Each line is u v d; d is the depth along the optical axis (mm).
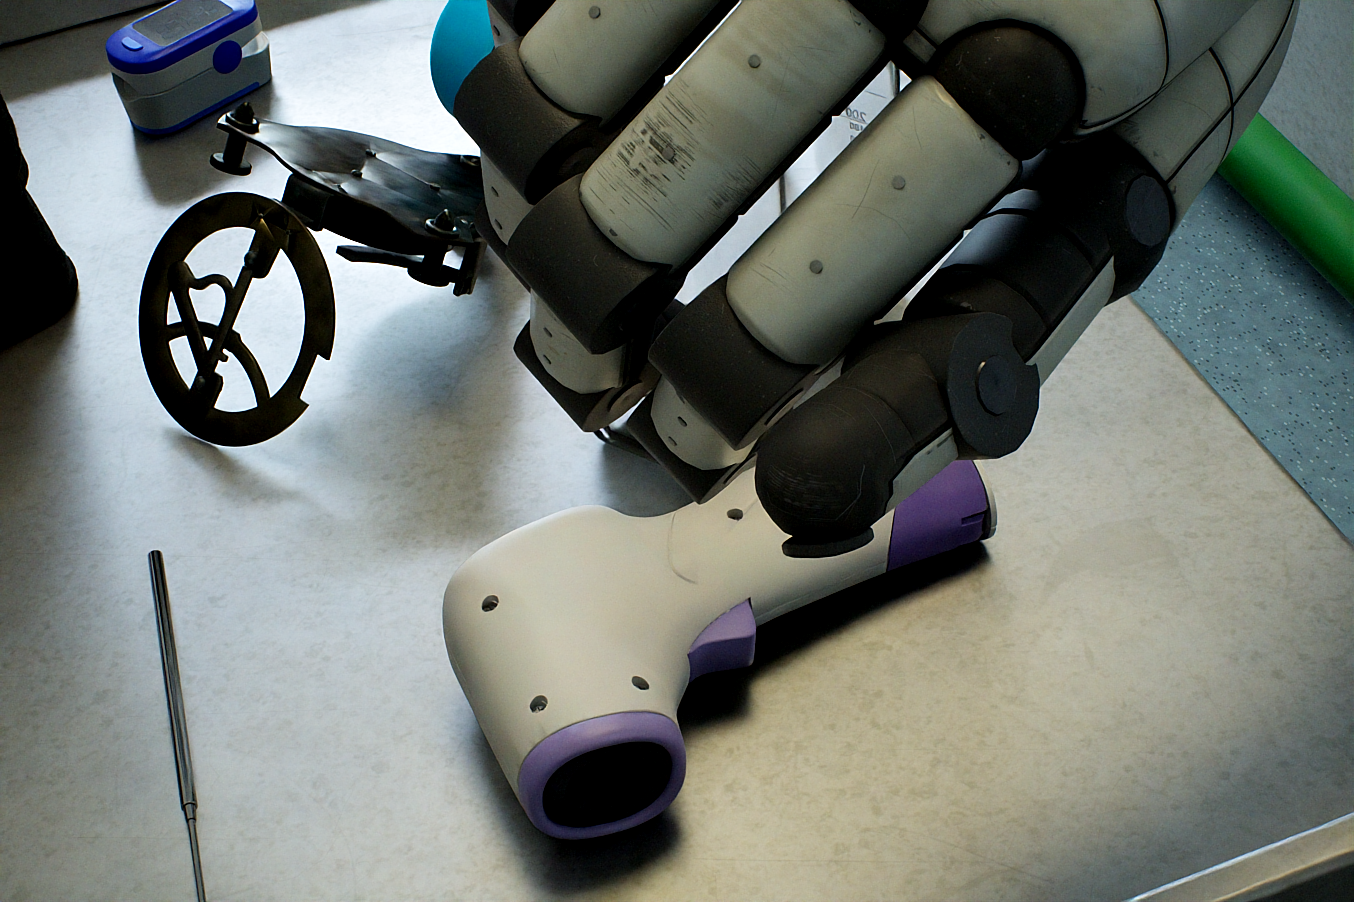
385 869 573
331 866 575
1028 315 388
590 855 571
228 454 690
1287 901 516
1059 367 687
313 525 665
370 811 587
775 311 389
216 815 590
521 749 554
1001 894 552
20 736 615
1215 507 640
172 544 664
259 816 588
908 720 594
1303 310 2176
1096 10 380
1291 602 612
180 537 666
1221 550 628
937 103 380
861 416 367
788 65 383
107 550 664
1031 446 664
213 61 810
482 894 565
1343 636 602
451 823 582
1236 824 561
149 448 695
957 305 388
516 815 582
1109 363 687
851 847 566
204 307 743
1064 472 655
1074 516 642
